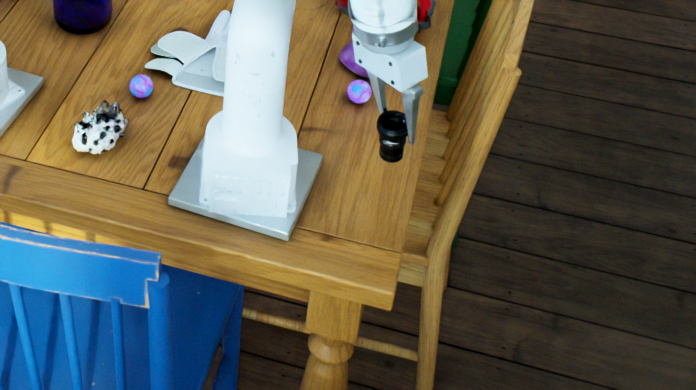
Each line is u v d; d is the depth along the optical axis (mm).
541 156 2771
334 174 1608
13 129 1681
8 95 1715
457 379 2224
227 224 1523
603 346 2297
